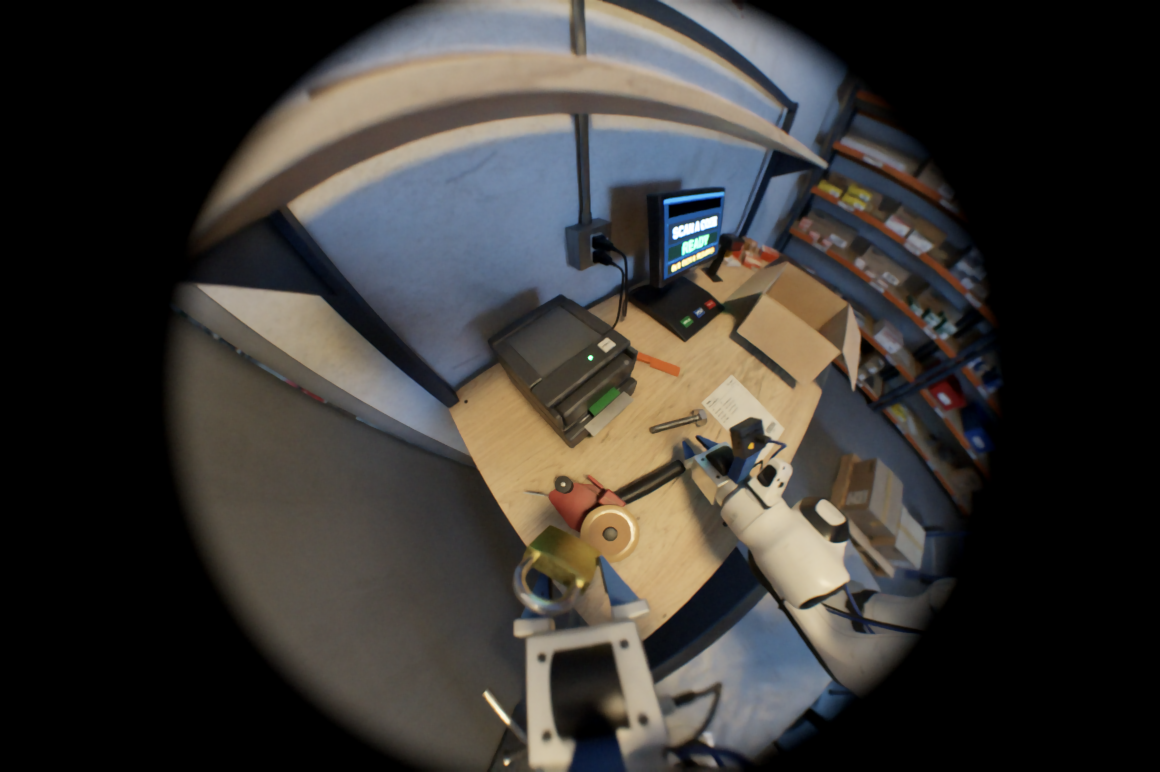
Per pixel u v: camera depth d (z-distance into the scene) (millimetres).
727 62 233
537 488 430
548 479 439
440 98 56
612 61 192
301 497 186
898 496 693
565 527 391
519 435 489
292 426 226
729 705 228
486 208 315
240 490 107
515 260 433
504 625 367
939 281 634
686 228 444
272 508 137
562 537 183
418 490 490
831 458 1171
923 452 923
